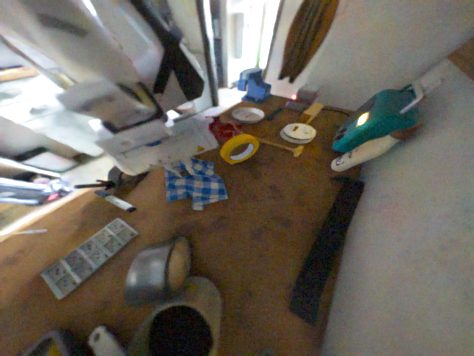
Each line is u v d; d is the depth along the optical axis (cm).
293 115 51.9
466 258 11.8
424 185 18.8
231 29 205.0
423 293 12.5
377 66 43.3
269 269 20.9
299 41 103.6
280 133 43.4
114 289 19.3
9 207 110.4
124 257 21.8
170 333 14.7
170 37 15.8
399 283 14.3
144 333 14.0
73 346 15.5
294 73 121.8
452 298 11.0
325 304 18.4
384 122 25.4
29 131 113.7
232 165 34.9
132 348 12.3
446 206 15.3
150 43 16.2
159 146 19.8
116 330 16.8
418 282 13.2
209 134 19.6
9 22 23.4
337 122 48.8
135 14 13.6
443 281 12.0
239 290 19.3
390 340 12.3
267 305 18.3
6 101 84.5
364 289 16.5
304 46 104.3
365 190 28.0
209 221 25.6
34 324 17.1
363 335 13.9
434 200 16.6
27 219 105.5
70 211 26.8
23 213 108.6
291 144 40.6
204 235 24.0
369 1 34.3
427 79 36.7
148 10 13.6
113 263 21.3
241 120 46.1
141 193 29.5
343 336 15.2
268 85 54.9
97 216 26.1
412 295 13.0
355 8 36.2
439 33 33.6
